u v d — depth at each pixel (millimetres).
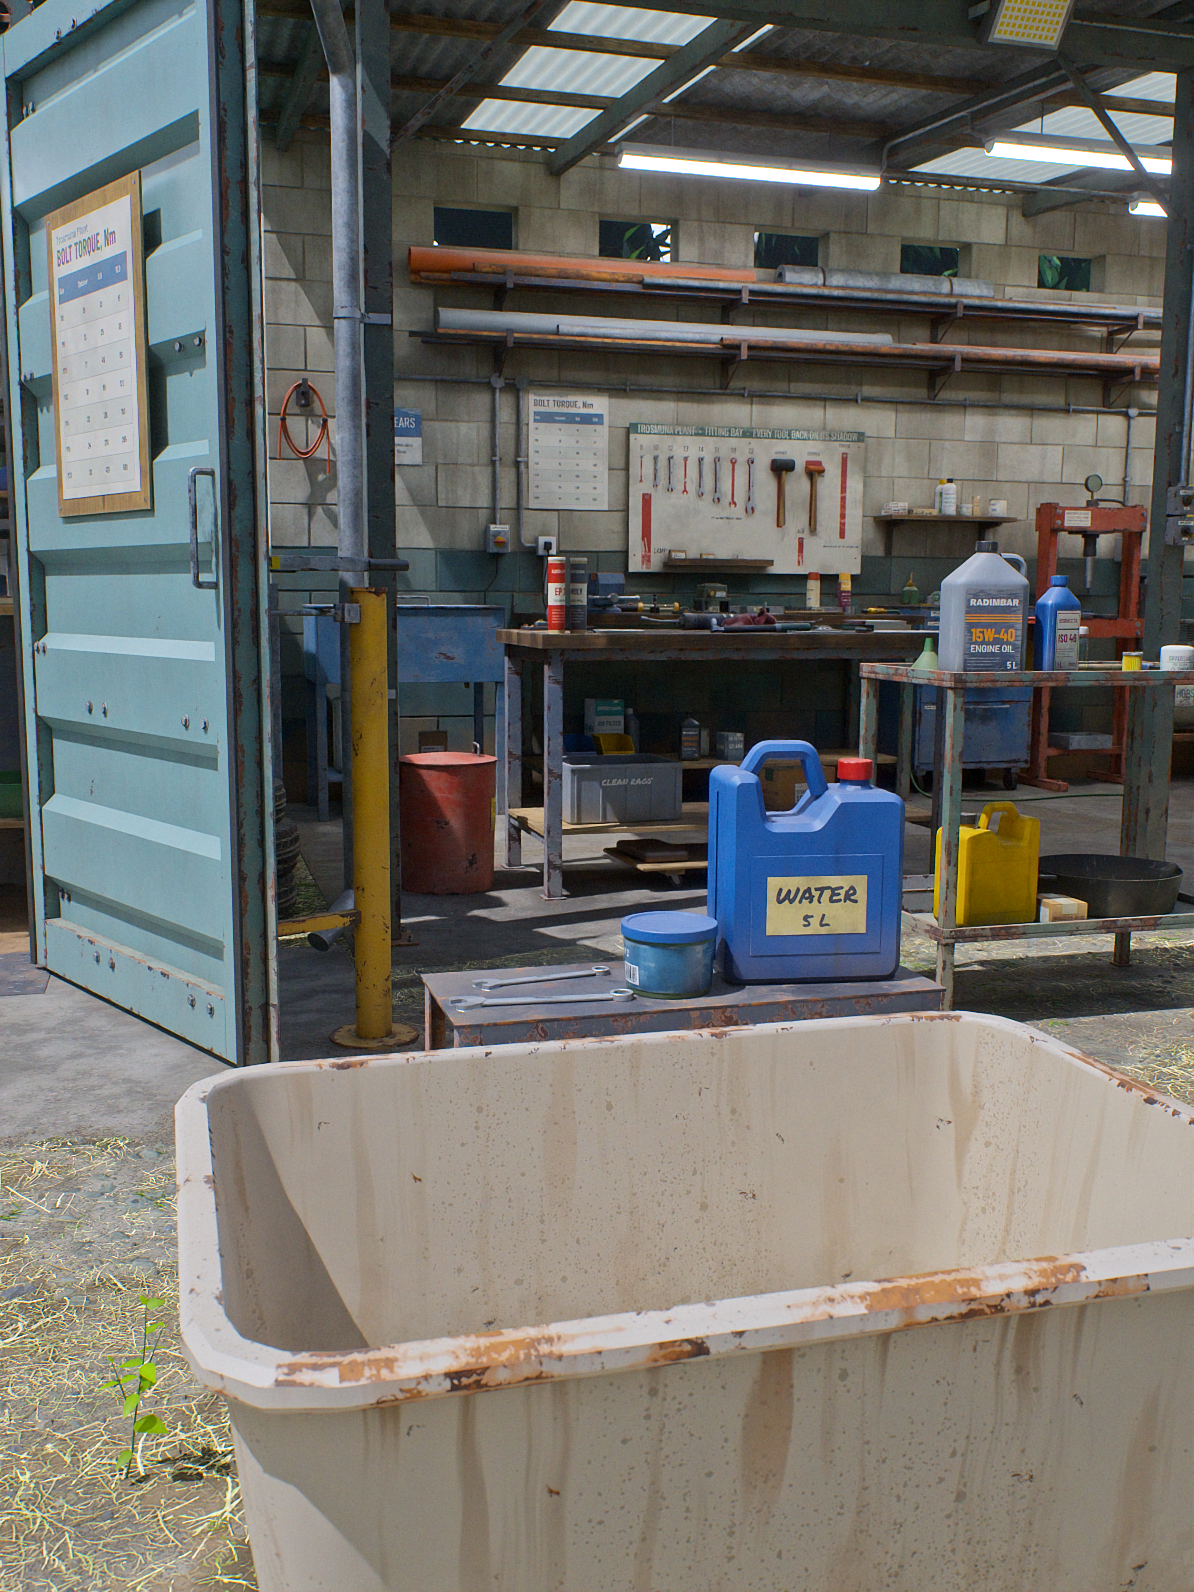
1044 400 7802
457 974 1810
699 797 7235
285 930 3088
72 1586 1466
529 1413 988
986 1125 1689
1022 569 3329
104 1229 2290
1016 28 4199
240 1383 925
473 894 4851
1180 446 4653
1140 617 7753
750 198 7208
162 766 3253
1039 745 7677
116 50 3116
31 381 3531
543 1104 1585
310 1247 1520
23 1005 3513
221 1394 936
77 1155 2575
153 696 3178
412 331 6650
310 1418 949
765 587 7507
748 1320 998
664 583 7358
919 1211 1712
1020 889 3438
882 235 7429
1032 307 7448
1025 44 4238
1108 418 7922
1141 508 7612
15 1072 3021
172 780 3221
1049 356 7521
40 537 3579
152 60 2925
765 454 7371
